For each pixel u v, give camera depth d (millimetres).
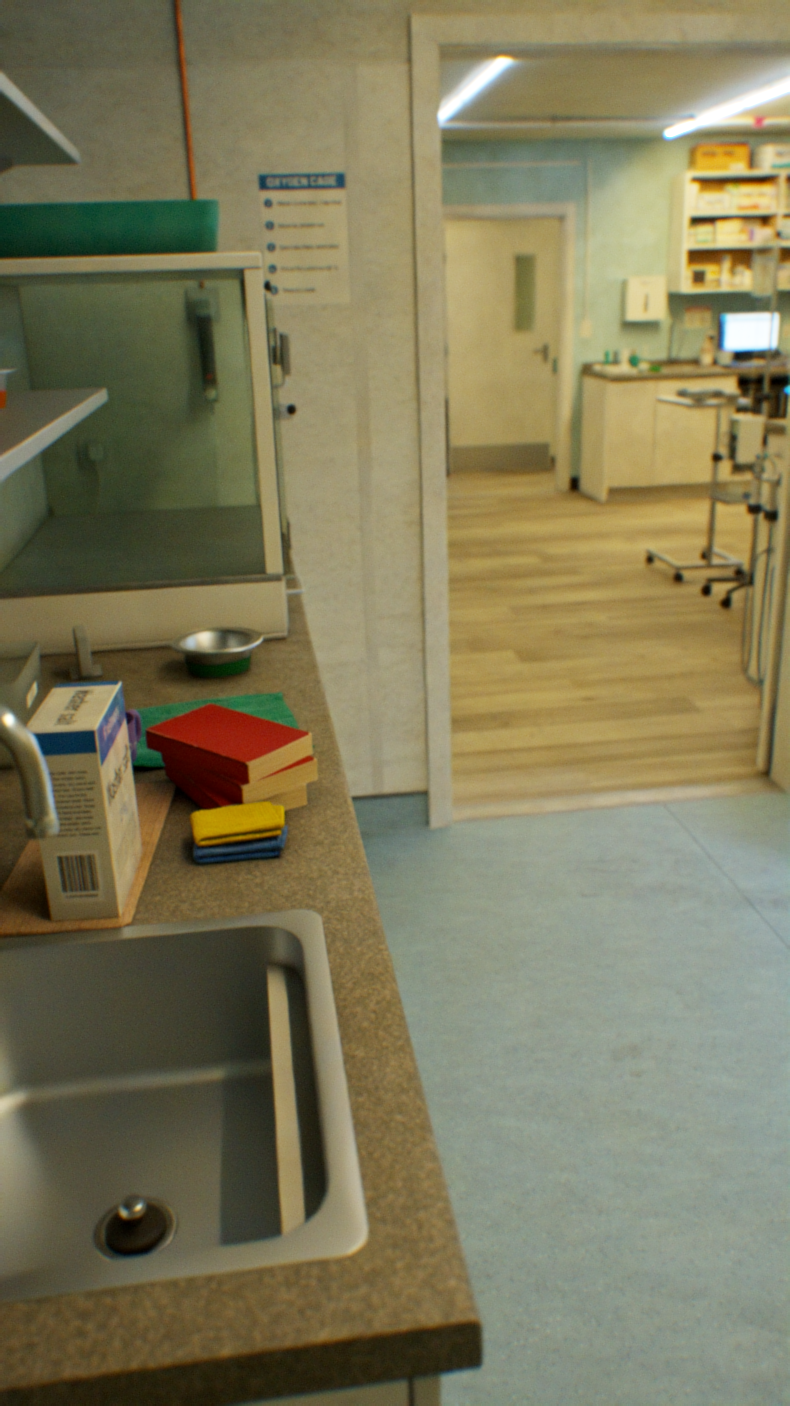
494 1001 2484
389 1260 699
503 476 9721
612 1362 1637
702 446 8282
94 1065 1107
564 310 8427
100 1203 969
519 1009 2453
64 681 1815
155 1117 1070
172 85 2586
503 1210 1916
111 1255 914
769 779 3556
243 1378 647
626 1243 1840
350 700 3154
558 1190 1954
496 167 8018
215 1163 1010
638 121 7034
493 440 9886
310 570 3013
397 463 2949
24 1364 638
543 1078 2235
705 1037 2340
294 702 1683
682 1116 2119
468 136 7691
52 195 2628
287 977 1067
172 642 1826
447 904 2889
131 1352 643
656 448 8240
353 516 2980
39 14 2505
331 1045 900
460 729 4057
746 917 2781
